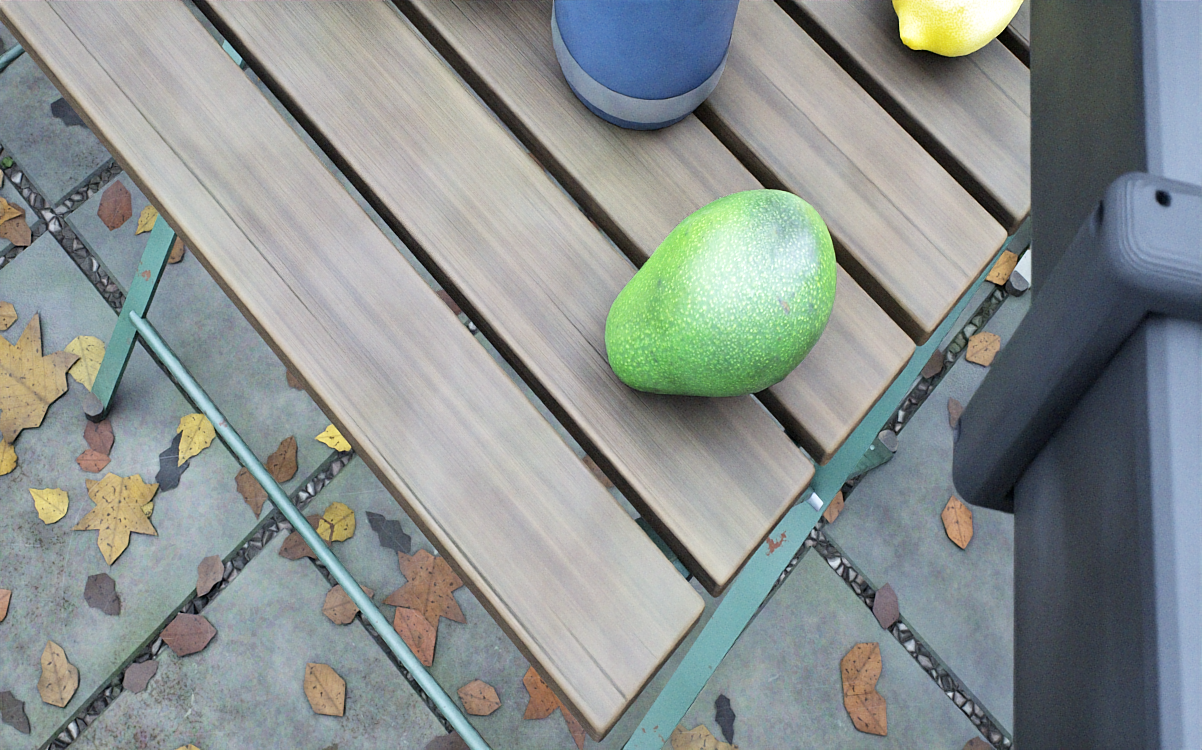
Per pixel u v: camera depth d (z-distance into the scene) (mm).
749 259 524
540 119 631
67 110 1452
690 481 572
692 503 569
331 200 603
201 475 1320
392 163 614
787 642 1323
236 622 1272
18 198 1408
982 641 1345
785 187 635
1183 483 157
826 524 1374
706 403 587
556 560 553
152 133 606
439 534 553
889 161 643
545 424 575
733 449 580
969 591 1363
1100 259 164
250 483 1321
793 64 658
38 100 1454
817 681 1312
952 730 1308
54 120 1447
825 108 651
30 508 1290
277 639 1270
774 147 639
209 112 613
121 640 1254
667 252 547
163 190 596
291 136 613
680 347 540
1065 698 172
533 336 589
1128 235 161
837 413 592
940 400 1440
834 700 1307
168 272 1396
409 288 592
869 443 953
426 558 1311
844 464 964
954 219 635
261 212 597
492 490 562
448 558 557
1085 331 171
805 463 581
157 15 629
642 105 612
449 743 1250
